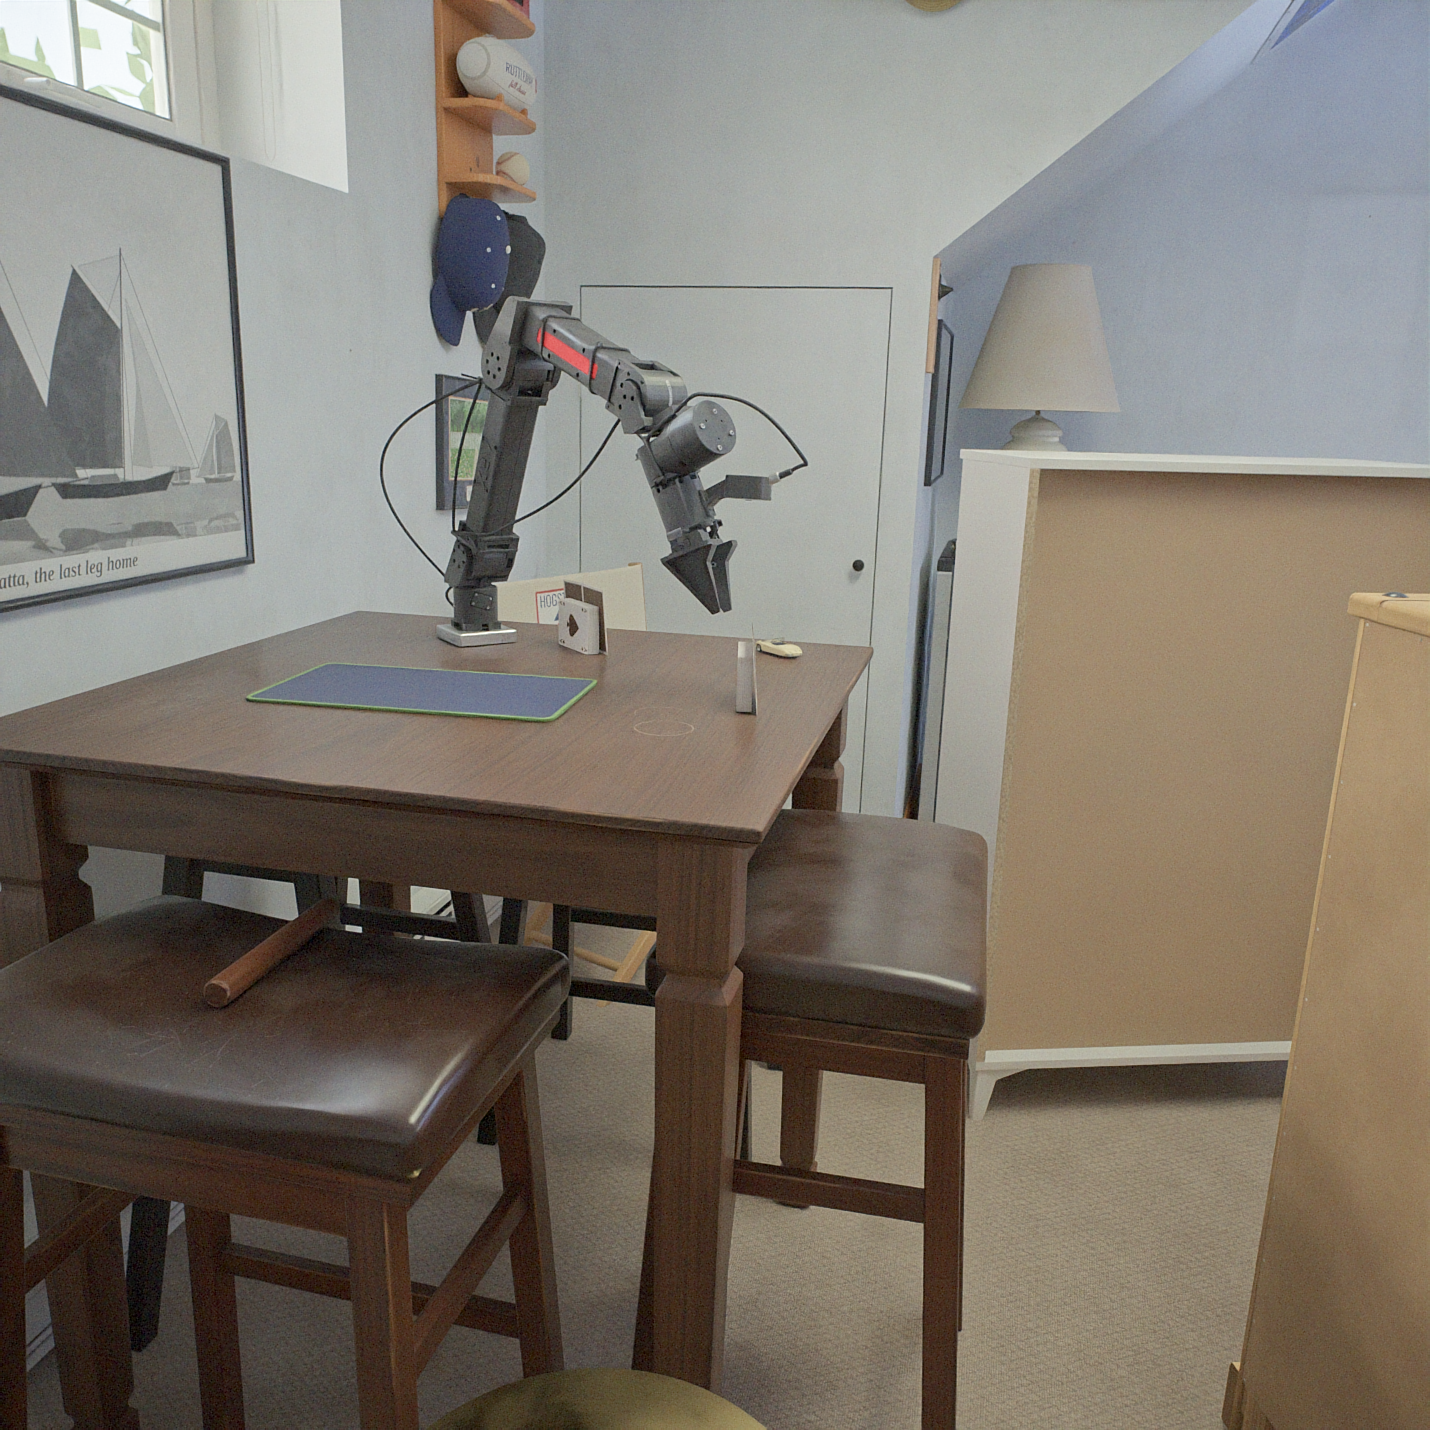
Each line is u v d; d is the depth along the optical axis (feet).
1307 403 11.577
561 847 3.561
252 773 3.577
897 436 9.512
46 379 4.852
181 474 5.692
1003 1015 7.055
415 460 7.992
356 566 7.377
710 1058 3.528
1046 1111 7.195
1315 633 6.677
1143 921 7.003
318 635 5.662
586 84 9.441
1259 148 11.181
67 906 4.069
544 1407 3.068
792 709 4.525
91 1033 3.228
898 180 9.080
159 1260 5.163
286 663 5.053
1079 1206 6.338
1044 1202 6.362
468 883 3.662
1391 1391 3.958
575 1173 6.490
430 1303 3.388
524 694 4.586
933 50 8.823
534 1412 3.051
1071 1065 7.048
